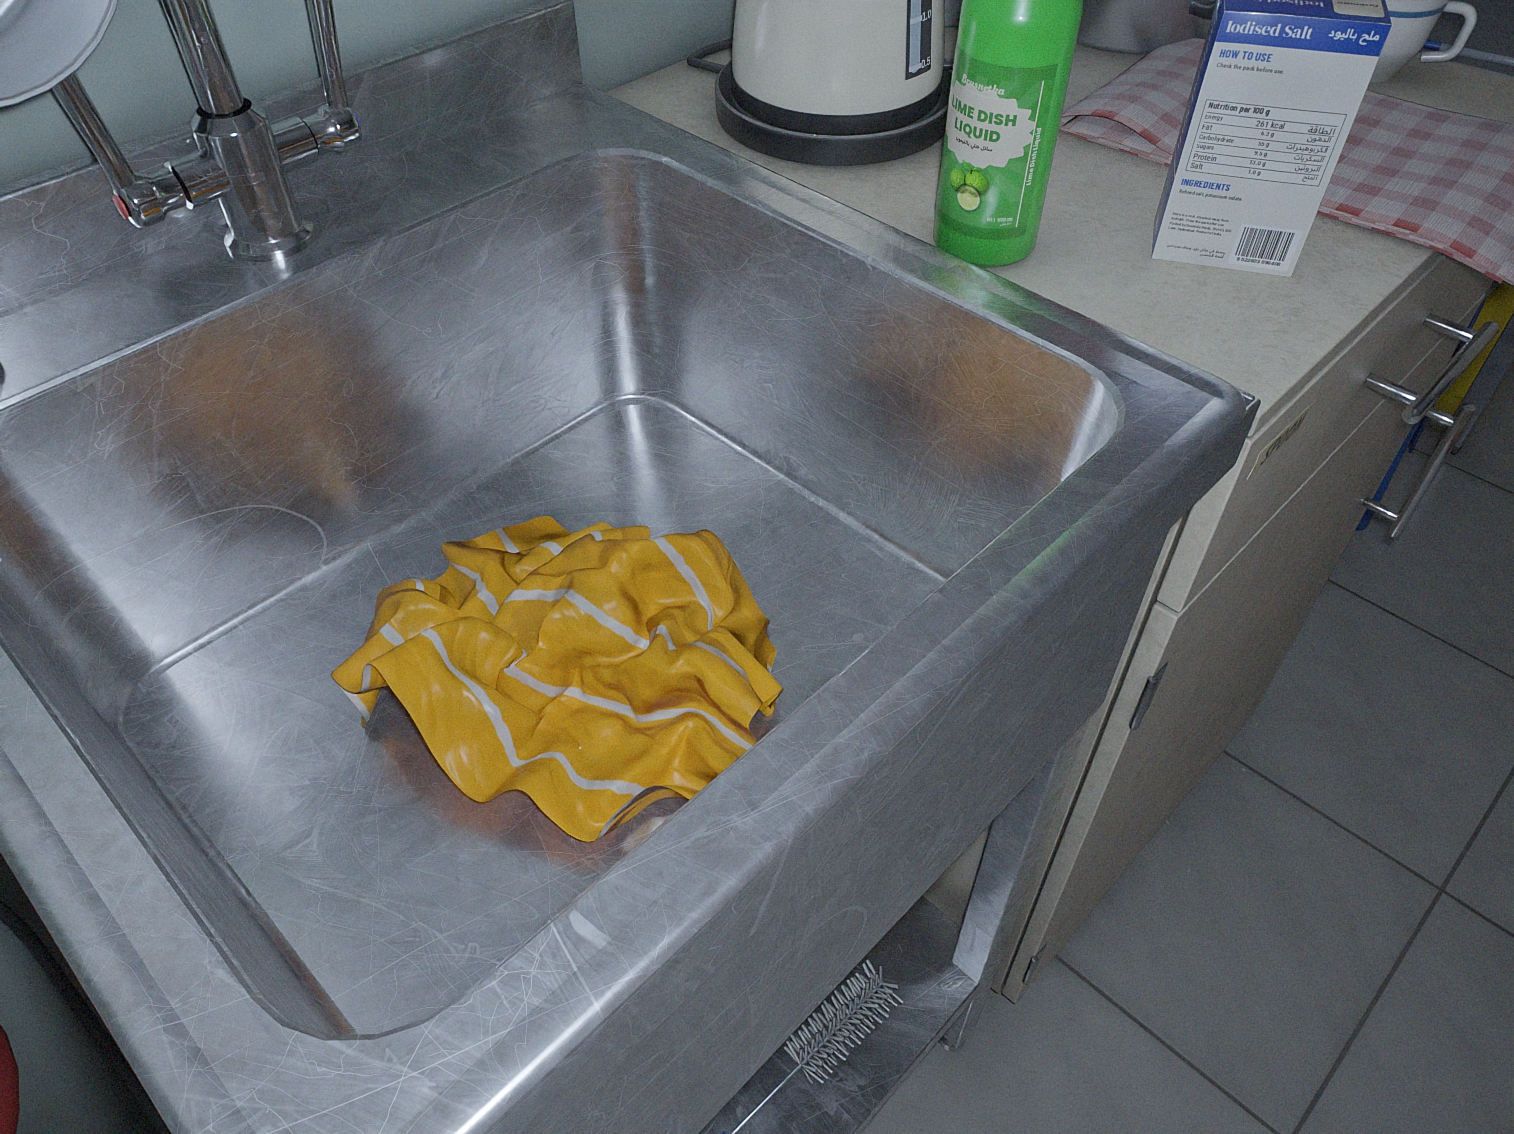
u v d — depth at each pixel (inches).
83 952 14.50
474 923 23.22
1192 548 26.48
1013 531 19.84
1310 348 24.86
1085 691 25.74
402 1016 21.89
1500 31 50.78
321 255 26.37
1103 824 37.59
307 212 27.77
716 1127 38.66
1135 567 23.02
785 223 27.57
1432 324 31.61
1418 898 52.80
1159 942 51.36
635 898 15.03
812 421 30.61
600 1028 14.09
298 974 22.33
